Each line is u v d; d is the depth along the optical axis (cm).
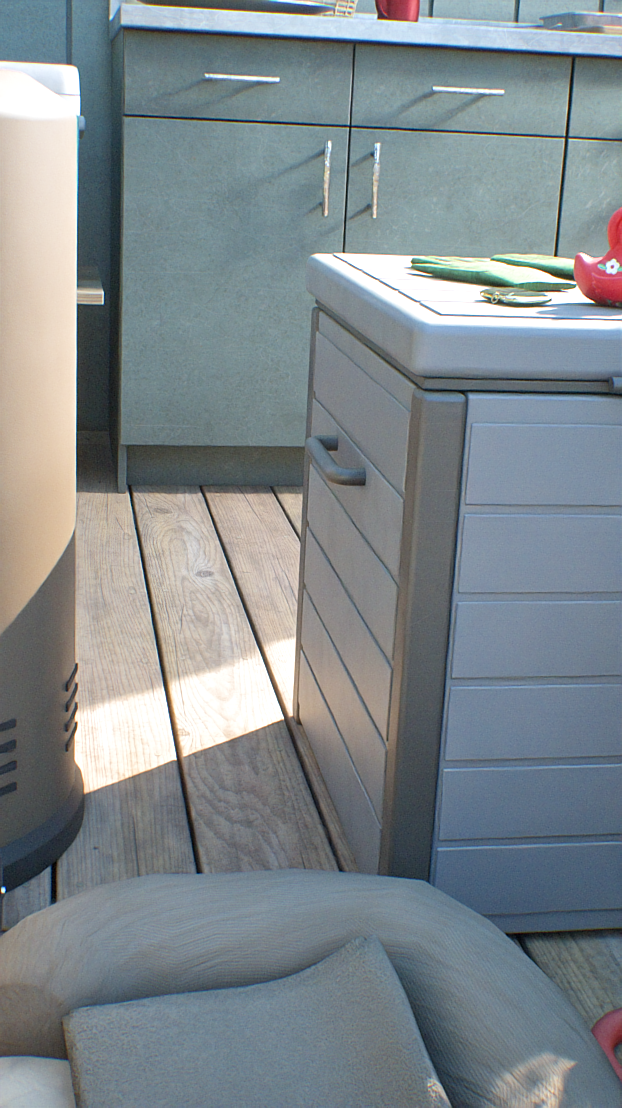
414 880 119.7
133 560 247.6
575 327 121.3
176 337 280.5
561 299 135.9
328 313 163.7
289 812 161.3
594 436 123.4
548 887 135.5
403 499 127.6
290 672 201.5
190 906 113.8
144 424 284.3
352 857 152.1
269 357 284.6
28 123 125.7
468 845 133.1
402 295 134.9
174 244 275.4
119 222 280.9
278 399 287.3
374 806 139.4
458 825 132.0
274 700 191.7
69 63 321.1
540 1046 97.9
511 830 133.1
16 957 108.5
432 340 119.1
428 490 122.3
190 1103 98.9
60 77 262.1
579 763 132.6
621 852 135.7
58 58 319.3
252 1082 101.3
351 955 109.4
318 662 167.8
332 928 113.9
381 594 135.0
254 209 276.0
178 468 297.3
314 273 165.6
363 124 274.8
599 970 133.8
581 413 122.9
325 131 274.0
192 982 110.8
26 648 138.5
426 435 120.9
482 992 104.3
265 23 263.4
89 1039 103.3
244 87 269.4
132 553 251.5
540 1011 102.3
